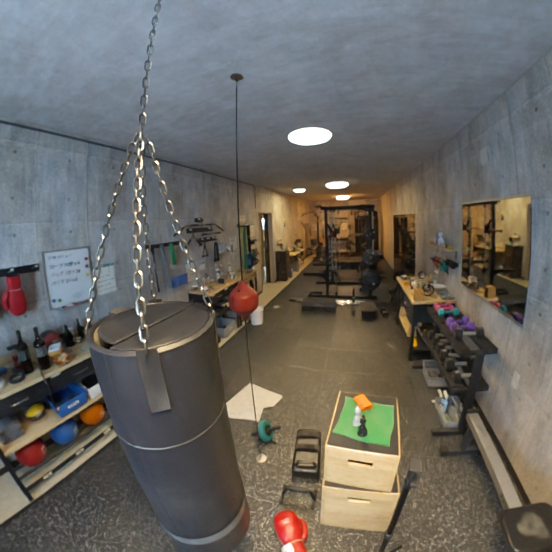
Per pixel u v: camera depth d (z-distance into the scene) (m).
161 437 0.398
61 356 1.165
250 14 0.785
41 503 0.605
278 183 5.558
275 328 3.705
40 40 0.612
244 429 1.650
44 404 1.032
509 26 0.659
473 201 1.895
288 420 1.757
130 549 0.566
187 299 3.114
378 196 9.891
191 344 0.467
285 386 2.245
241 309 1.220
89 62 0.867
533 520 0.341
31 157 1.269
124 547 0.566
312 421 1.730
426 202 3.466
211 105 1.584
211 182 3.793
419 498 0.896
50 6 0.483
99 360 0.385
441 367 1.637
